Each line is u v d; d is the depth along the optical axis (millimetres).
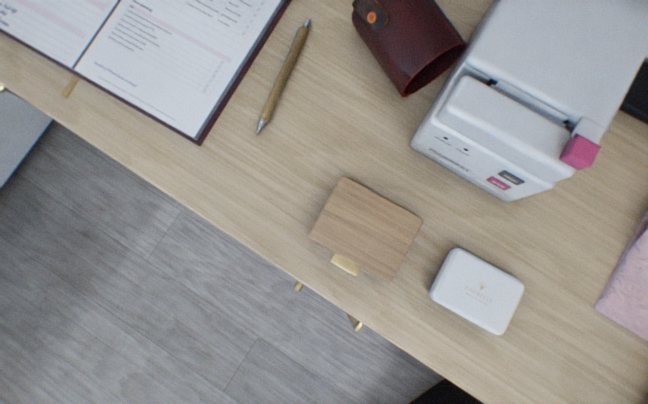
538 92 291
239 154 406
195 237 1254
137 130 409
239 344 1211
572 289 388
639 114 400
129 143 407
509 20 298
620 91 291
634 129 410
